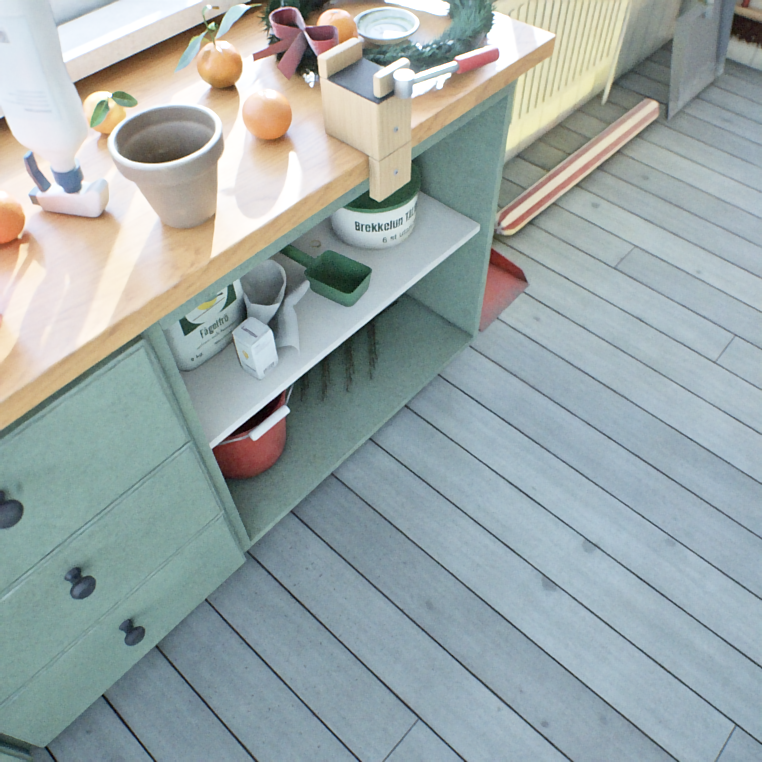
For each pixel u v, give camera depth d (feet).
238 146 2.699
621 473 4.747
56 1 2.964
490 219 4.122
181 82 3.006
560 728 3.771
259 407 3.437
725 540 4.431
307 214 2.563
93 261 2.309
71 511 2.567
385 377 4.798
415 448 4.894
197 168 2.150
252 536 4.087
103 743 3.746
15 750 3.236
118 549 2.943
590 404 5.104
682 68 6.923
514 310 5.689
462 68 2.467
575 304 5.722
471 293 4.705
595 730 3.760
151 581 3.306
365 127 2.548
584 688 3.897
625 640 4.057
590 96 7.605
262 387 3.469
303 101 2.892
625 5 6.563
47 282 2.251
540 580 4.293
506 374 5.285
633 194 6.598
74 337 2.102
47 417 2.217
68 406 2.263
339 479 4.754
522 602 4.210
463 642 4.069
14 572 2.505
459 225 4.201
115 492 2.709
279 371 3.530
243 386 3.475
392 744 3.736
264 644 4.075
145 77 3.040
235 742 3.749
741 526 4.489
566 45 6.110
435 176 4.226
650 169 6.839
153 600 3.424
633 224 6.330
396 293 3.873
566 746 3.714
